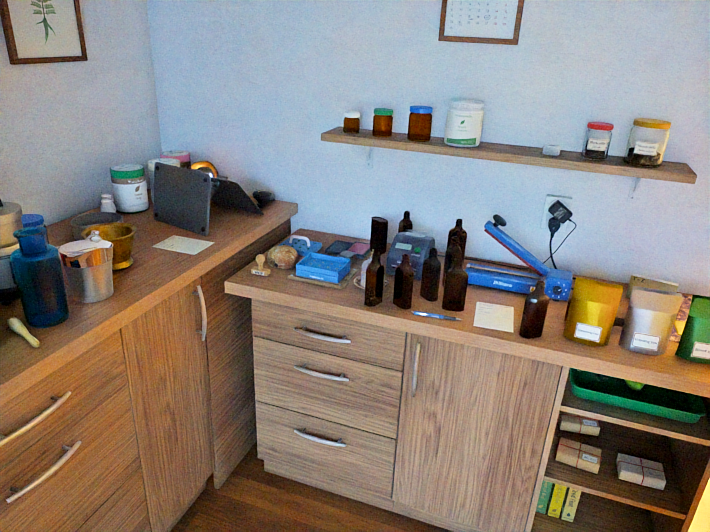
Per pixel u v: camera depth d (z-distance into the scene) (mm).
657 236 1708
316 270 1672
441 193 1894
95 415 1289
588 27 1566
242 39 1935
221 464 1928
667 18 1495
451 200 1891
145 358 1427
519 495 1619
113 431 1359
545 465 1549
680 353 1376
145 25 2021
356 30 1790
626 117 1617
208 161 2134
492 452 1595
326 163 2000
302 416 1800
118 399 1355
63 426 1200
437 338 1482
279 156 2055
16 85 1585
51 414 1162
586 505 1800
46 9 1619
